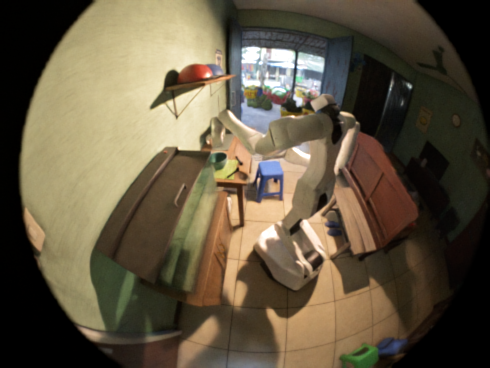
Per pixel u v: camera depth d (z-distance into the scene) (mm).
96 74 215
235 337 687
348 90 2545
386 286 863
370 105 2660
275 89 5900
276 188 2141
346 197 1477
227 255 1221
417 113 2016
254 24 1849
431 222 1342
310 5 1141
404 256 1080
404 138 2726
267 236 1196
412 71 1564
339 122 526
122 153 488
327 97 479
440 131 1282
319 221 1704
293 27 1825
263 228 1632
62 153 157
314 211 710
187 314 804
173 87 706
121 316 230
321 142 521
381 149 1093
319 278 1147
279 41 3844
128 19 186
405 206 732
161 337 371
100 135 339
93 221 303
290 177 2340
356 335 514
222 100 2052
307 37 2987
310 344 581
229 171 1217
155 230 407
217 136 912
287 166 2563
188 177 623
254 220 1713
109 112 361
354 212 1302
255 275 1204
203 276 614
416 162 2053
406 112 2439
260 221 1705
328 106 472
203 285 575
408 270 889
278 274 1024
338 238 1498
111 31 152
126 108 457
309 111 3733
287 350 561
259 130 3704
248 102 5396
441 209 1143
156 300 578
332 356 386
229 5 1204
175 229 434
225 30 1443
